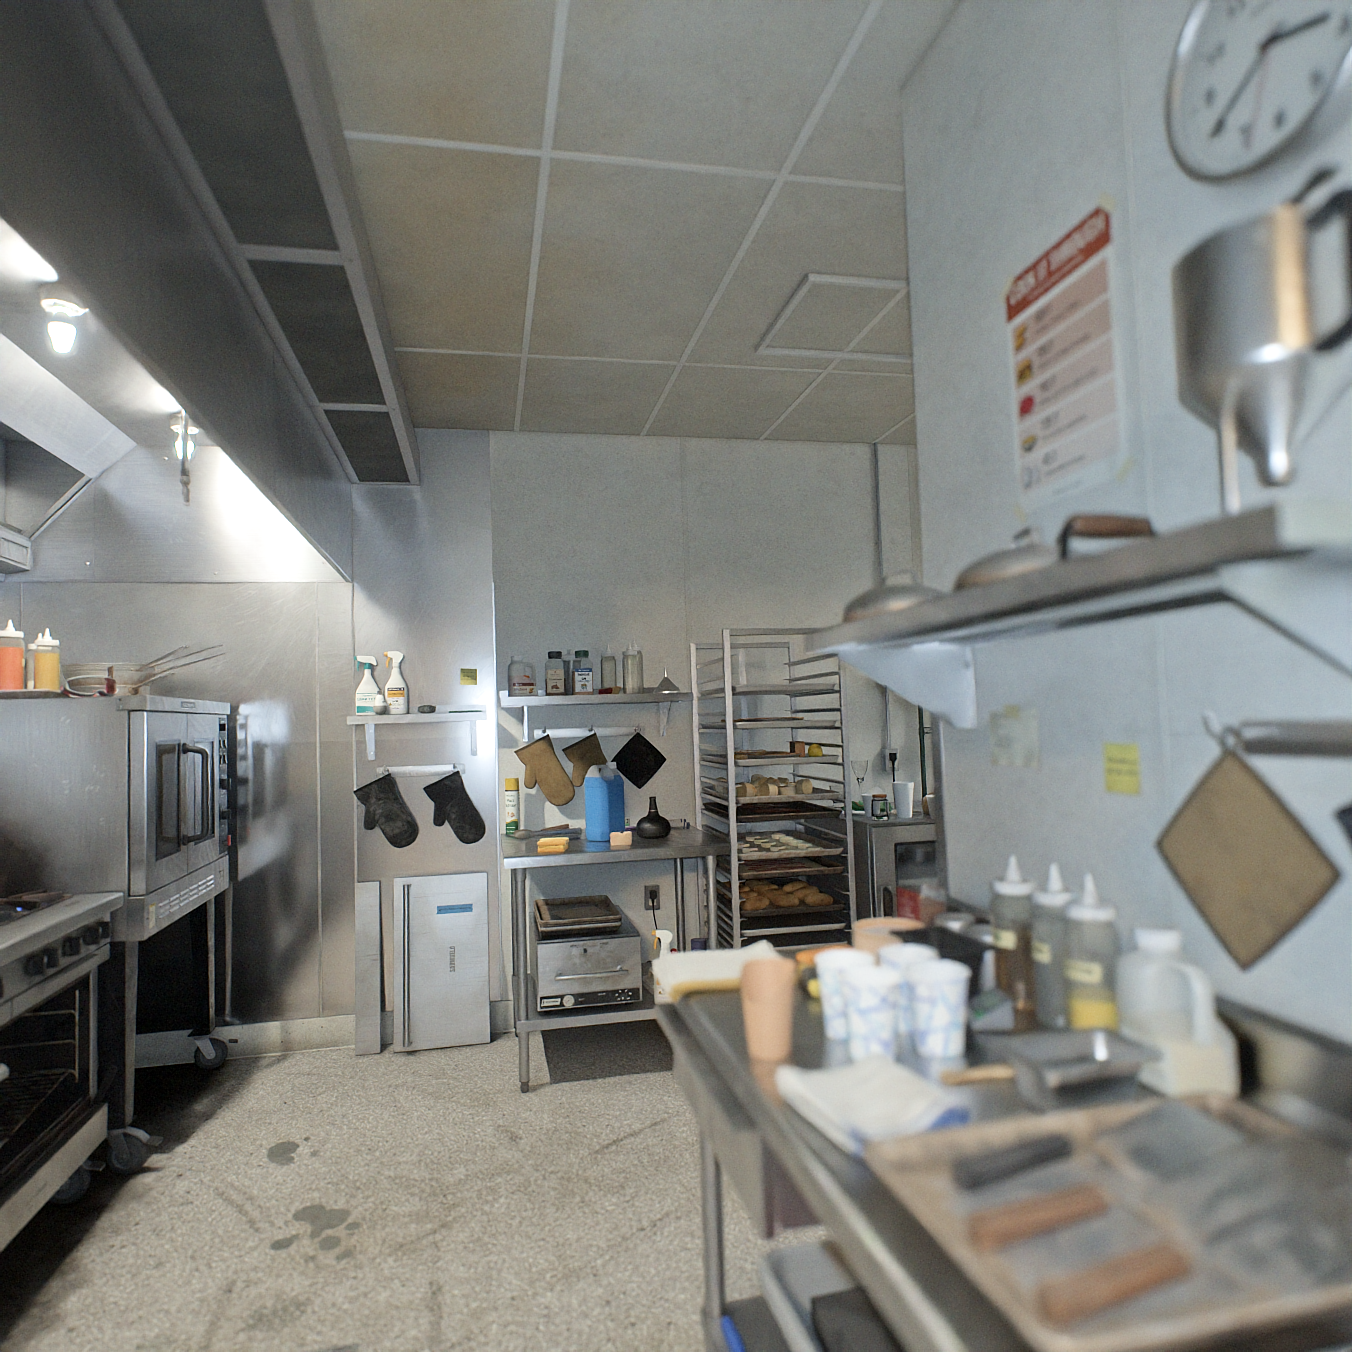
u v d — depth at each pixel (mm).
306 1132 3103
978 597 1184
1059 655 1501
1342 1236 747
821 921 3732
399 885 3984
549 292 2901
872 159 2260
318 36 1629
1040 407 1536
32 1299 2223
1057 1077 1036
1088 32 1400
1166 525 1261
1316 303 834
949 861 1871
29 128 1185
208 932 3703
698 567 4398
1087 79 1404
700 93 2002
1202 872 1127
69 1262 2375
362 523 4087
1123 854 1359
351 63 1879
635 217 2486
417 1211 2572
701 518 4416
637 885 4242
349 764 4012
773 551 4482
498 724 4157
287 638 3992
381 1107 3289
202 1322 2115
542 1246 2379
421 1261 2330
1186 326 923
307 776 3974
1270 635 1098
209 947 3712
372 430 3378
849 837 3665
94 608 3842
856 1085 1114
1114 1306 692
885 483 4628
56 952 2402
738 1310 1690
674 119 2086
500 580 4199
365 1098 3374
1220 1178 851
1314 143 1011
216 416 2005
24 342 2876
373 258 2658
